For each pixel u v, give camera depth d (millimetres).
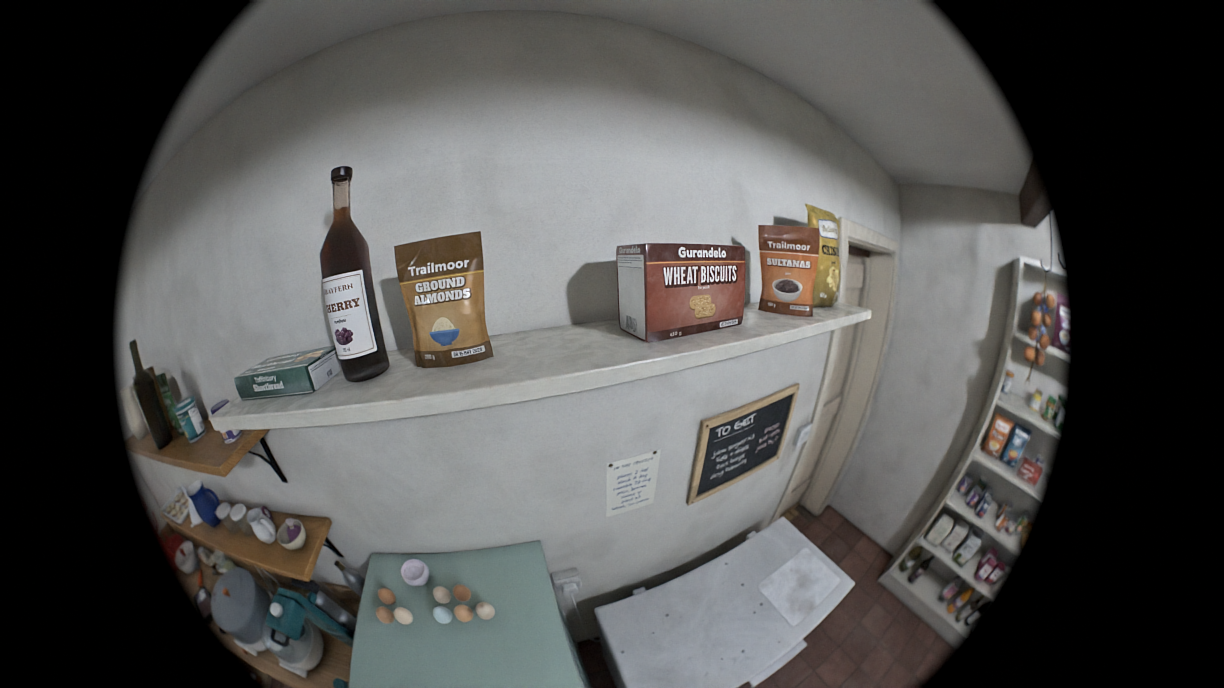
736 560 800
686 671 424
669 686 383
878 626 469
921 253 862
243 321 288
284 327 337
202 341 230
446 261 317
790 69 413
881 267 1054
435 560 539
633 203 492
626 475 666
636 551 801
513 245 451
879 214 823
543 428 560
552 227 462
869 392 1214
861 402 1273
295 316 343
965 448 559
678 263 370
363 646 233
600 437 608
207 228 185
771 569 712
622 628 613
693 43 413
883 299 1077
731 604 626
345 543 477
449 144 367
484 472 547
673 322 392
